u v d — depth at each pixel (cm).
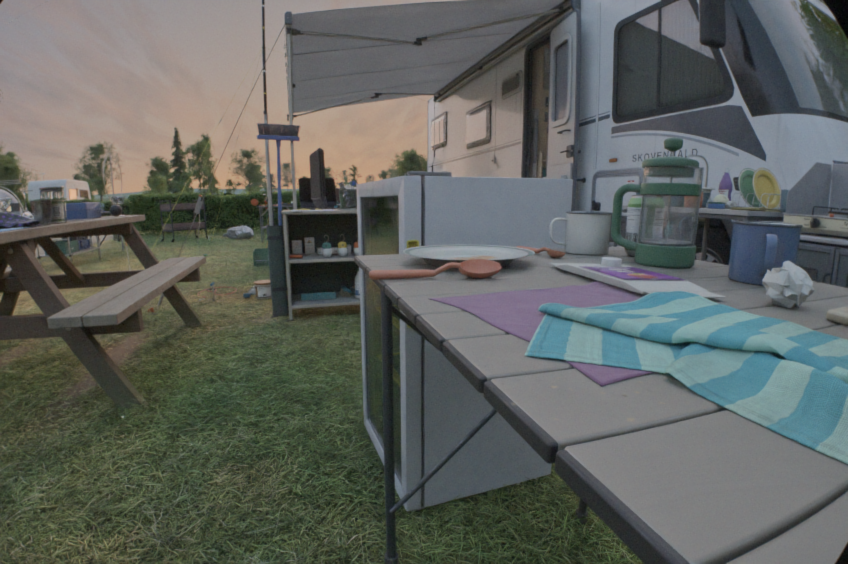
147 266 262.8
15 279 238.2
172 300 270.9
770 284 41.0
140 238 258.9
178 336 257.6
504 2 346.0
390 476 87.4
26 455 126.6
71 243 547.8
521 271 62.8
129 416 153.4
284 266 296.6
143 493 114.5
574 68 346.8
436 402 105.6
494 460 115.5
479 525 105.8
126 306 150.2
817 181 165.4
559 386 24.0
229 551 94.4
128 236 256.4
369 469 129.7
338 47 393.5
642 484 15.3
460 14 357.0
